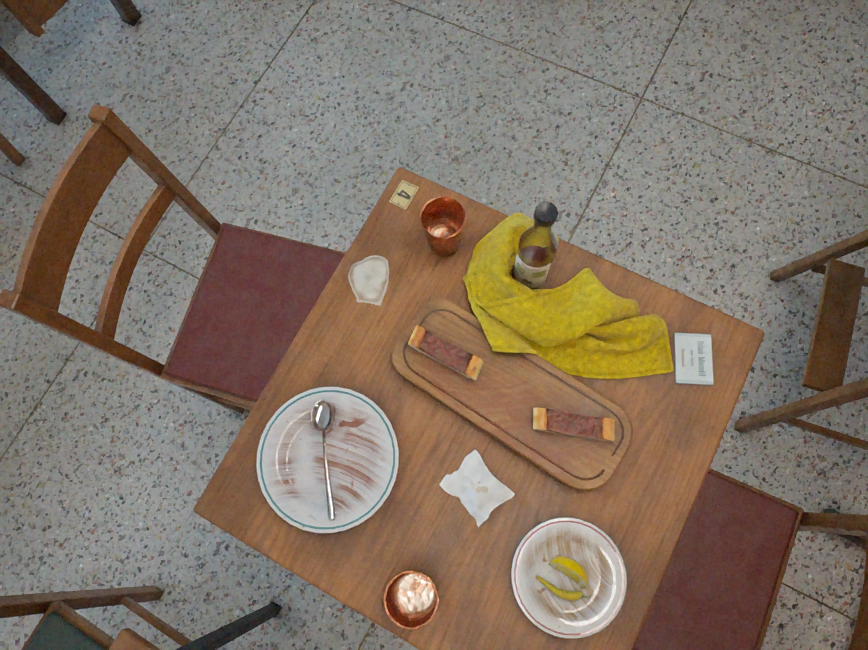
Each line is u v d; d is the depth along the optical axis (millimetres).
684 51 2055
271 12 2207
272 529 974
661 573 921
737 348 1008
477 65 2090
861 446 1532
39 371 1882
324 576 950
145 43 2205
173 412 1820
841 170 1902
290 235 1956
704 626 1162
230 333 1385
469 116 2036
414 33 2142
